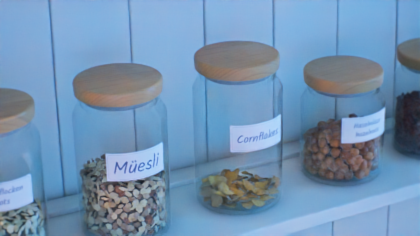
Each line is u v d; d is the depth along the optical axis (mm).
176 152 1308
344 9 1355
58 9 1176
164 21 1242
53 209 1212
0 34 1154
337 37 1366
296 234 1439
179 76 1276
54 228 1183
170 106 1283
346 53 1379
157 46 1249
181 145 1308
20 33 1165
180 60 1269
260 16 1300
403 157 1329
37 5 1163
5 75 1172
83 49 1206
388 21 1394
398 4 1393
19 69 1178
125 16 1217
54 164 1236
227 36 1288
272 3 1306
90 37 1205
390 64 1419
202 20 1265
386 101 1437
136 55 1240
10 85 1179
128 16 1220
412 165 1307
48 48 1186
